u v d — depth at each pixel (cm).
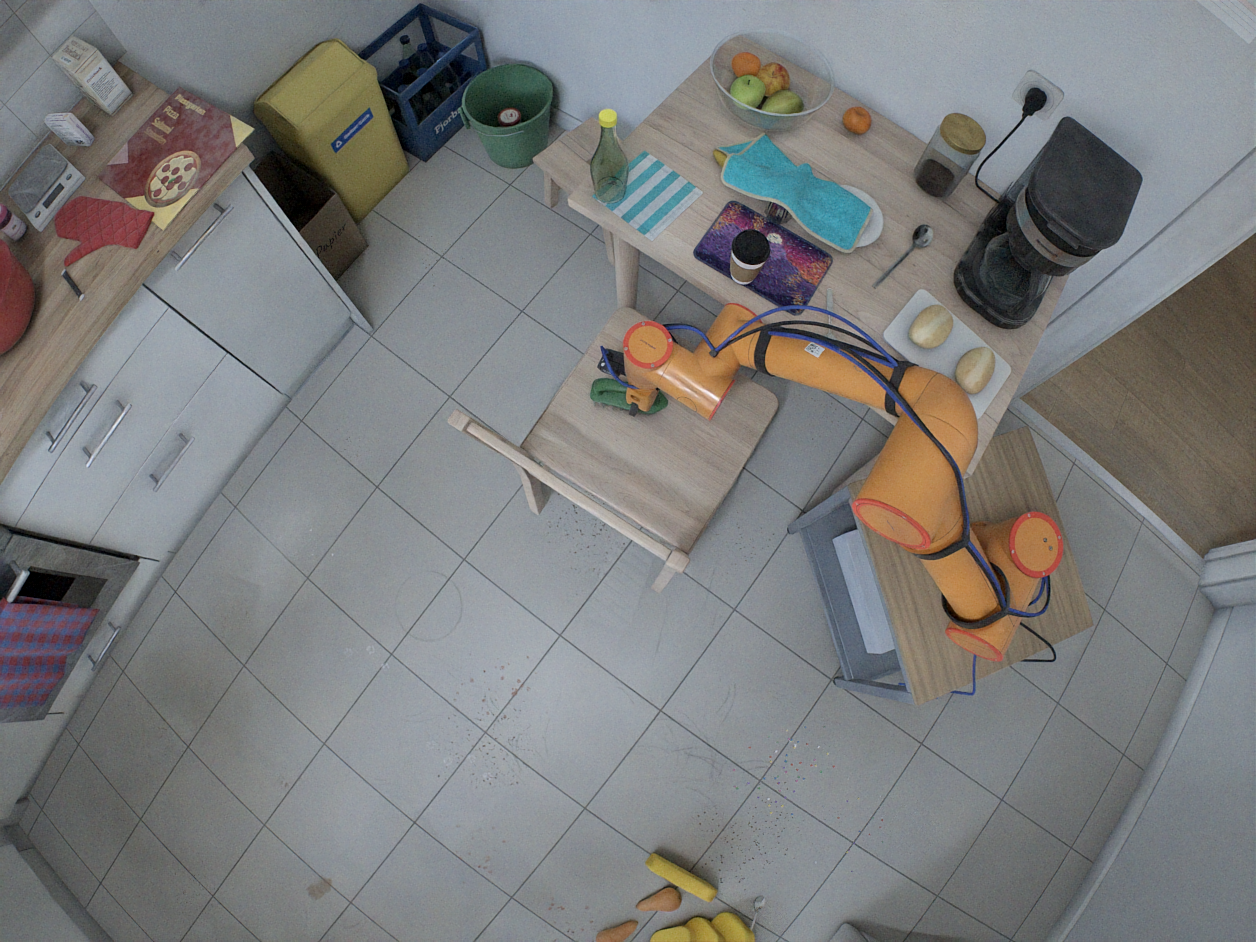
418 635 180.8
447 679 178.0
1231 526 185.8
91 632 151.9
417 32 205.7
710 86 134.4
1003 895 160.5
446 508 189.2
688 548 140.9
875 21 114.7
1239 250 213.2
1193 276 107.7
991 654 108.1
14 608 113.7
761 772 171.8
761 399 148.5
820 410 195.6
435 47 213.8
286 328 165.2
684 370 110.5
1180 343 202.1
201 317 135.7
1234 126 78.2
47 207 109.7
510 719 175.6
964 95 115.9
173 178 111.8
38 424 104.5
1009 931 157.5
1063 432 193.9
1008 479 132.8
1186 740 159.1
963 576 95.0
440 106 203.2
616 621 181.8
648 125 131.7
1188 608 179.6
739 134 131.1
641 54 166.6
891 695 135.6
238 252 134.2
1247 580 158.6
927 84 119.8
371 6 181.0
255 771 170.7
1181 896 121.9
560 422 147.4
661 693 177.2
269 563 185.3
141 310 118.7
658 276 205.8
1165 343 202.0
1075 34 88.2
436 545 186.7
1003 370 118.3
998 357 118.9
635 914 162.4
